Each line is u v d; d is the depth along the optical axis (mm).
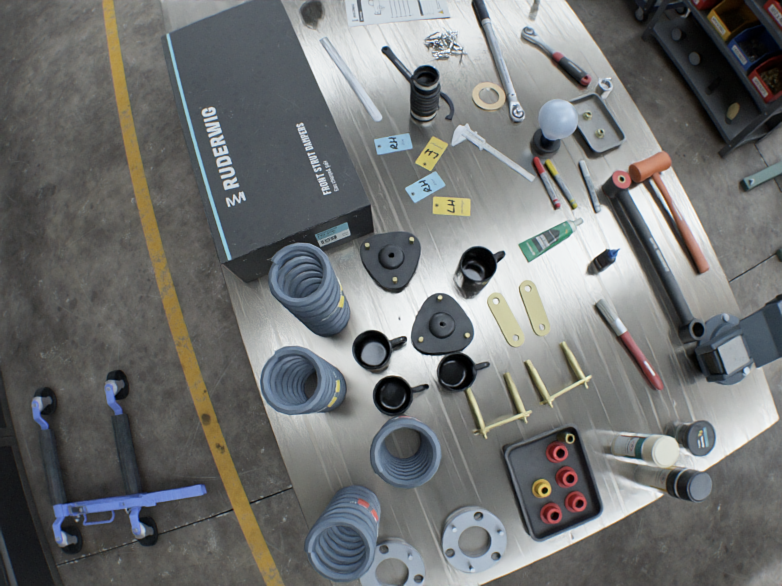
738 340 995
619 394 1091
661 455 862
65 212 2114
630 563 1762
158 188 2135
